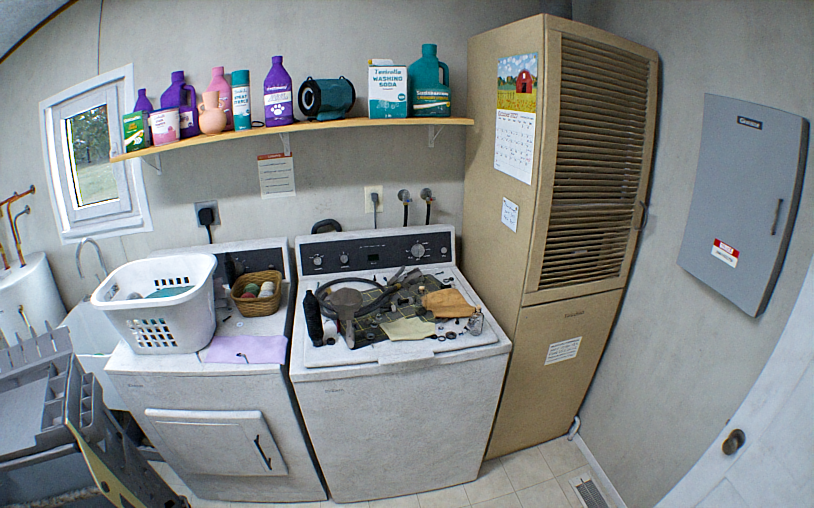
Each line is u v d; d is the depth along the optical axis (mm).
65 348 718
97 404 669
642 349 1178
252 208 1422
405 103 1139
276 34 1142
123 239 1313
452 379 1078
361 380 1002
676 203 974
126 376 856
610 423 1344
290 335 1234
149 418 903
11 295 824
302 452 1139
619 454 1248
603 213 1066
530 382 1329
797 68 363
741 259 651
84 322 1266
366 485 1277
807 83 348
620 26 1022
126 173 1222
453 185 1575
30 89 821
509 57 989
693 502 636
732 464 537
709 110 682
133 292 952
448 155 1512
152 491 793
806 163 430
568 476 1409
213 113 1017
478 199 1419
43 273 1051
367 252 1469
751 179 587
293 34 1159
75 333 1176
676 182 960
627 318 1274
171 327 893
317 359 961
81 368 736
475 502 1343
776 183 503
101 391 748
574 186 990
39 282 1009
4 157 882
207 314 1003
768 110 475
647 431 1096
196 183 1315
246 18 1080
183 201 1330
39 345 651
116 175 1191
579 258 1111
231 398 969
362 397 1033
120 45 949
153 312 848
